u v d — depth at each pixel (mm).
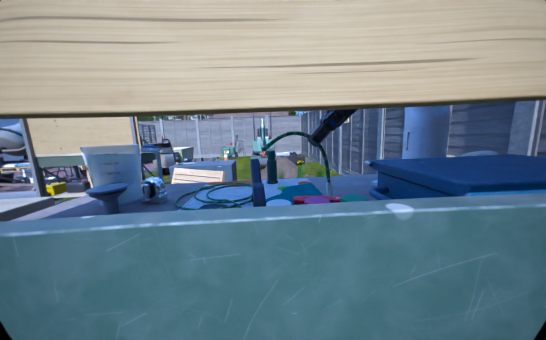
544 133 1328
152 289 115
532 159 325
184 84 96
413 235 118
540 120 1333
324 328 124
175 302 117
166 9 91
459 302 126
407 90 101
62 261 110
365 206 123
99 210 470
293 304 121
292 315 122
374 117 3204
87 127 2830
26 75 92
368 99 101
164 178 4977
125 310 116
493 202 123
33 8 89
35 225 116
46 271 111
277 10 93
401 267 120
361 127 3638
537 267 124
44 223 118
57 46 91
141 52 93
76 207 499
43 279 111
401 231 117
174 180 1632
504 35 99
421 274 122
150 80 95
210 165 2986
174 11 91
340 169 4693
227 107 98
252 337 123
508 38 100
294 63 97
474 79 102
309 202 243
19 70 92
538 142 1355
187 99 97
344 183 624
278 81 98
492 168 271
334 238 116
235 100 98
